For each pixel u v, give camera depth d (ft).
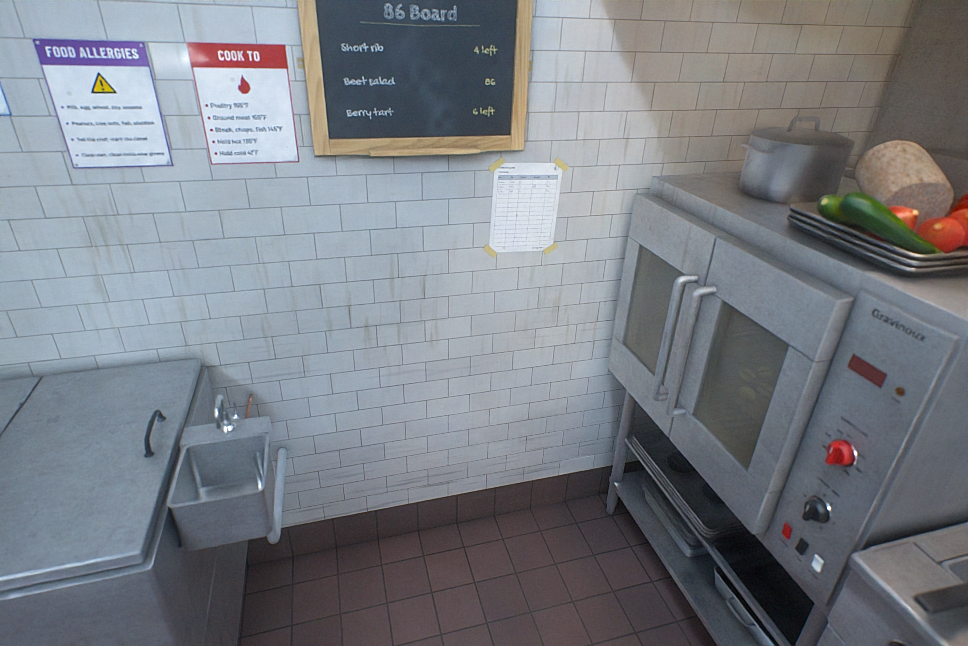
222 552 5.292
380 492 6.833
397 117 4.870
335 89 4.638
